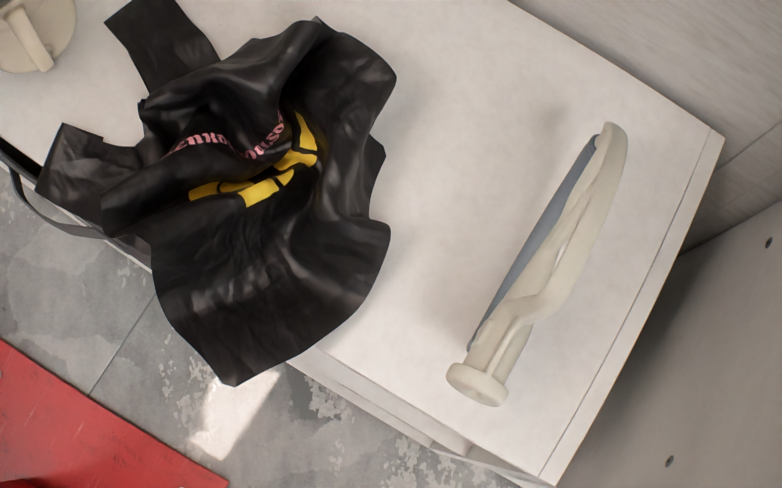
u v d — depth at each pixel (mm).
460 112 578
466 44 593
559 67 587
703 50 512
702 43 506
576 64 588
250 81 499
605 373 522
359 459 1085
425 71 587
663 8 503
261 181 556
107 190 473
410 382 524
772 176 579
